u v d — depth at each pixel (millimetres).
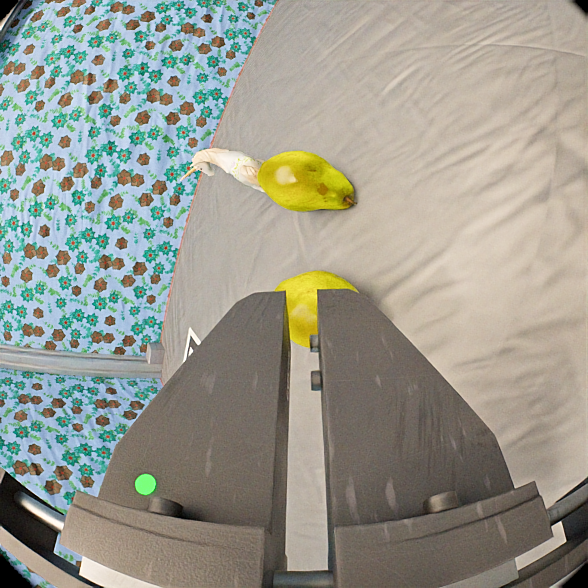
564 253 137
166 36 422
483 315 180
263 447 51
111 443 417
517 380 154
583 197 124
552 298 142
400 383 62
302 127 355
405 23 236
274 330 80
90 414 454
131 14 351
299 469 292
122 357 619
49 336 502
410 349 71
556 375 133
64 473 302
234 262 439
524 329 156
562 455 115
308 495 276
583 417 111
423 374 64
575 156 126
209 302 489
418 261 224
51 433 357
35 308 466
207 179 573
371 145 269
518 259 163
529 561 96
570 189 132
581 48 94
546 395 136
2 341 424
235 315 87
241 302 92
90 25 312
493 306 175
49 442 337
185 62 474
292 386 316
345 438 52
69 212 460
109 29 343
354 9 301
